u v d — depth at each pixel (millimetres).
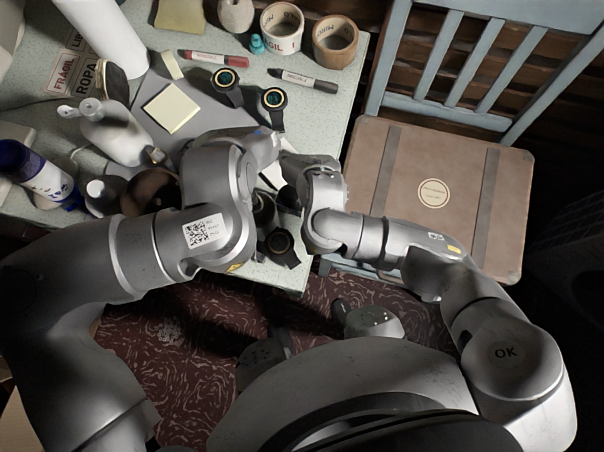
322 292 1387
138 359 1332
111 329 1359
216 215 278
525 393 259
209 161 290
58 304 269
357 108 1262
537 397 258
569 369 1314
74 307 272
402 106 949
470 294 358
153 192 551
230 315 1368
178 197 572
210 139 331
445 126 1232
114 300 285
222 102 752
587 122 1058
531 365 269
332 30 782
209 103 752
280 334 1319
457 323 351
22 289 266
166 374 1319
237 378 673
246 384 655
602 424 1270
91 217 693
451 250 431
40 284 267
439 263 428
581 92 967
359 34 796
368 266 960
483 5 670
